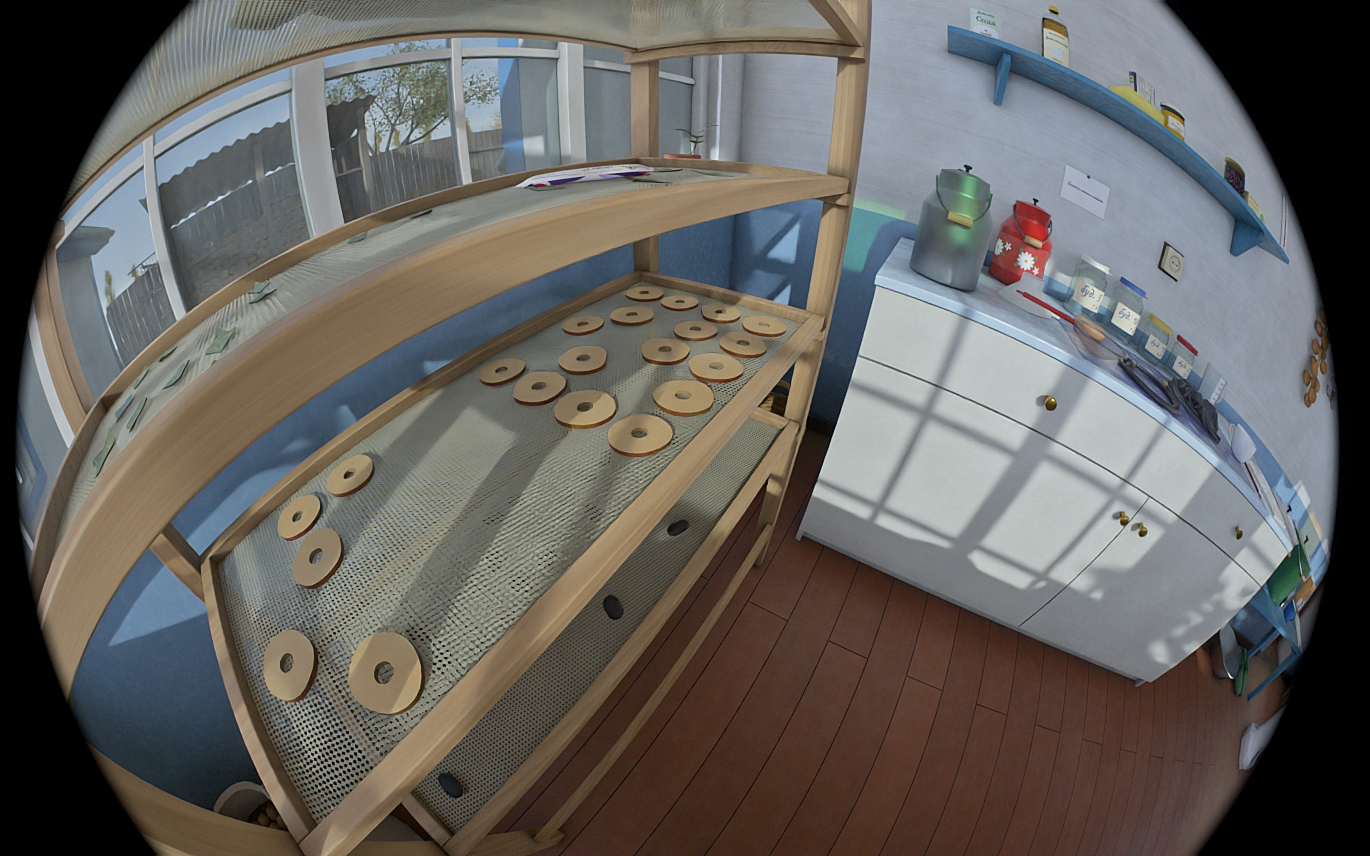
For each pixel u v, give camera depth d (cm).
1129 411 42.1
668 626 96.6
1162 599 45.6
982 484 70.6
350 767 15.0
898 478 83.0
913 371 68.1
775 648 91.8
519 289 66.8
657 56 44.0
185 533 25.2
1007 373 56.5
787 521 121.8
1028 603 75.9
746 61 85.3
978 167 71.4
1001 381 58.0
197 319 16.8
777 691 83.4
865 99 37.5
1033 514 65.4
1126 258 54.7
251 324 13.2
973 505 74.3
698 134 93.4
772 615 98.7
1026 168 62.5
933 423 71.1
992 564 78.1
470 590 26.6
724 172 49.2
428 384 44.6
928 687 79.7
